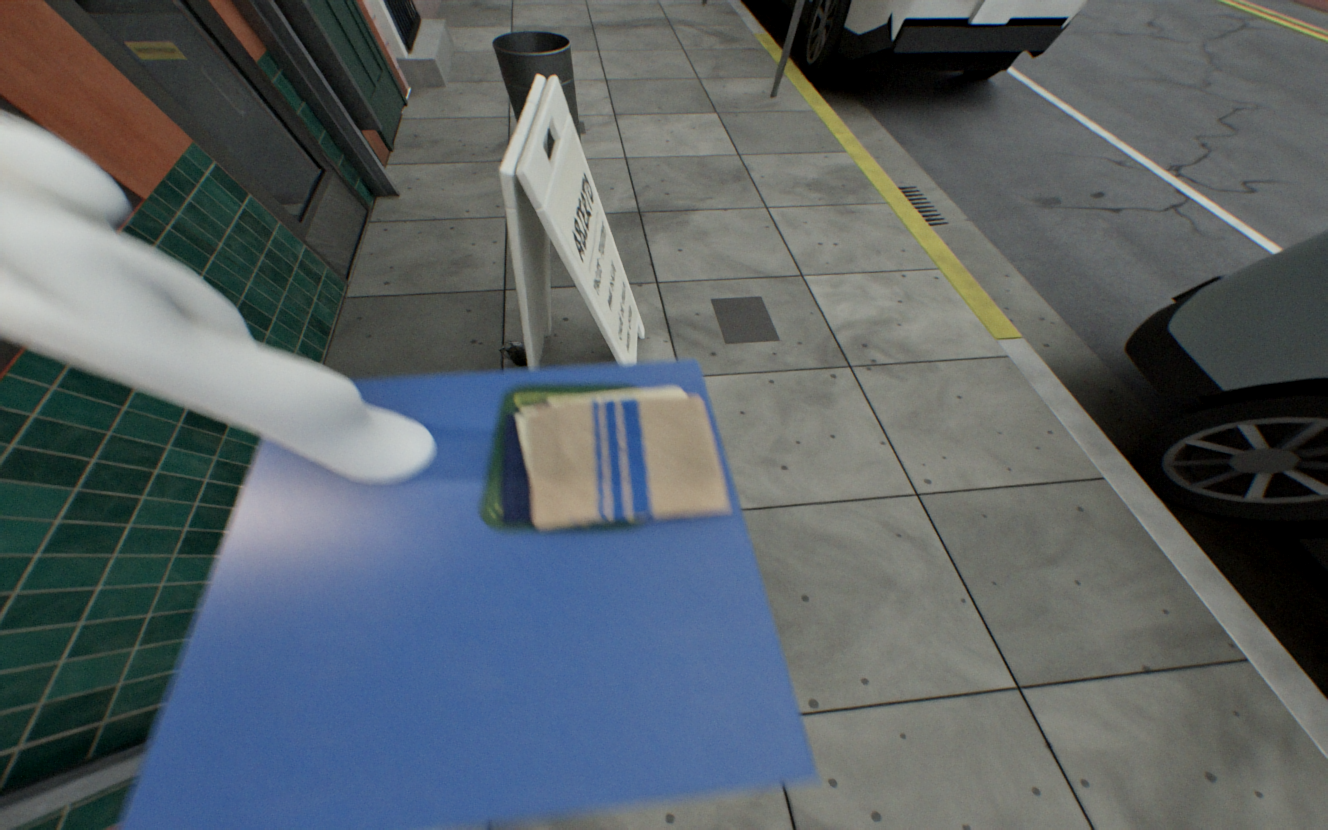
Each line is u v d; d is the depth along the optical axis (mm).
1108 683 1035
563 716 185
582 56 3020
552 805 169
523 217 738
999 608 1121
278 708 184
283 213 1428
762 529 1221
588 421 248
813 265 1851
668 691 191
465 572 216
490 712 185
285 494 236
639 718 185
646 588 214
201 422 1038
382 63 2320
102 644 790
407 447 229
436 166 2209
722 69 2952
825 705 999
